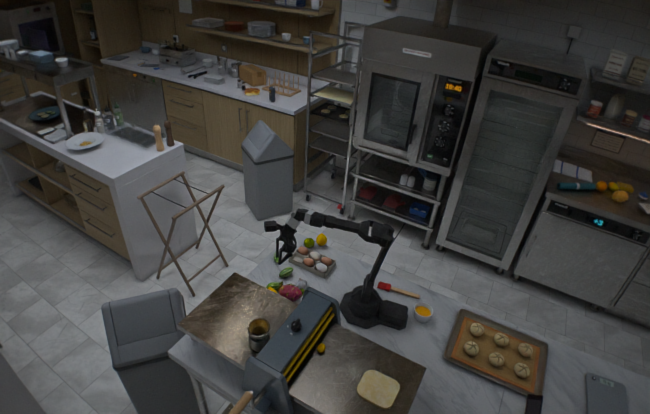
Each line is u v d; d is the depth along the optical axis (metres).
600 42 2.605
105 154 2.624
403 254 3.351
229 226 3.518
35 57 2.753
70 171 2.715
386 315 1.628
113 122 2.933
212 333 1.423
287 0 3.448
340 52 3.689
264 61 4.176
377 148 3.117
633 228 2.422
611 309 2.861
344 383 1.291
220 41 4.345
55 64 2.726
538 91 2.363
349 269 1.912
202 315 1.487
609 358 2.541
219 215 3.643
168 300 1.752
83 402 2.092
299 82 4.059
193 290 2.872
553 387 1.427
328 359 1.363
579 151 3.011
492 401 1.378
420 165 3.053
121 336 1.664
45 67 2.662
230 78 4.116
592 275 2.717
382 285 1.818
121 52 4.770
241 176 4.242
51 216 3.459
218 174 4.247
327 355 1.376
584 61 2.719
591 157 2.983
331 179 4.308
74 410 2.046
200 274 3.010
